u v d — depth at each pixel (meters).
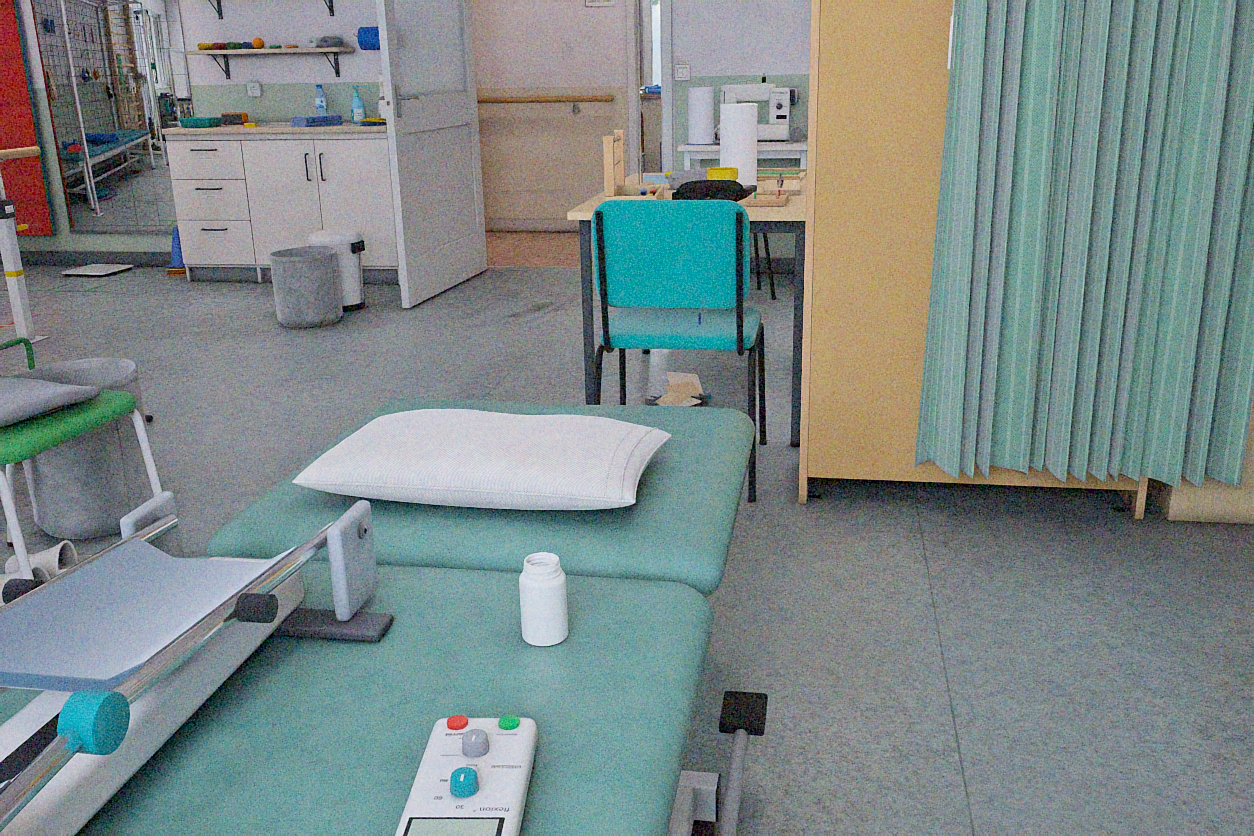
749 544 2.862
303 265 5.196
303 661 1.119
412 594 1.256
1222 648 2.322
